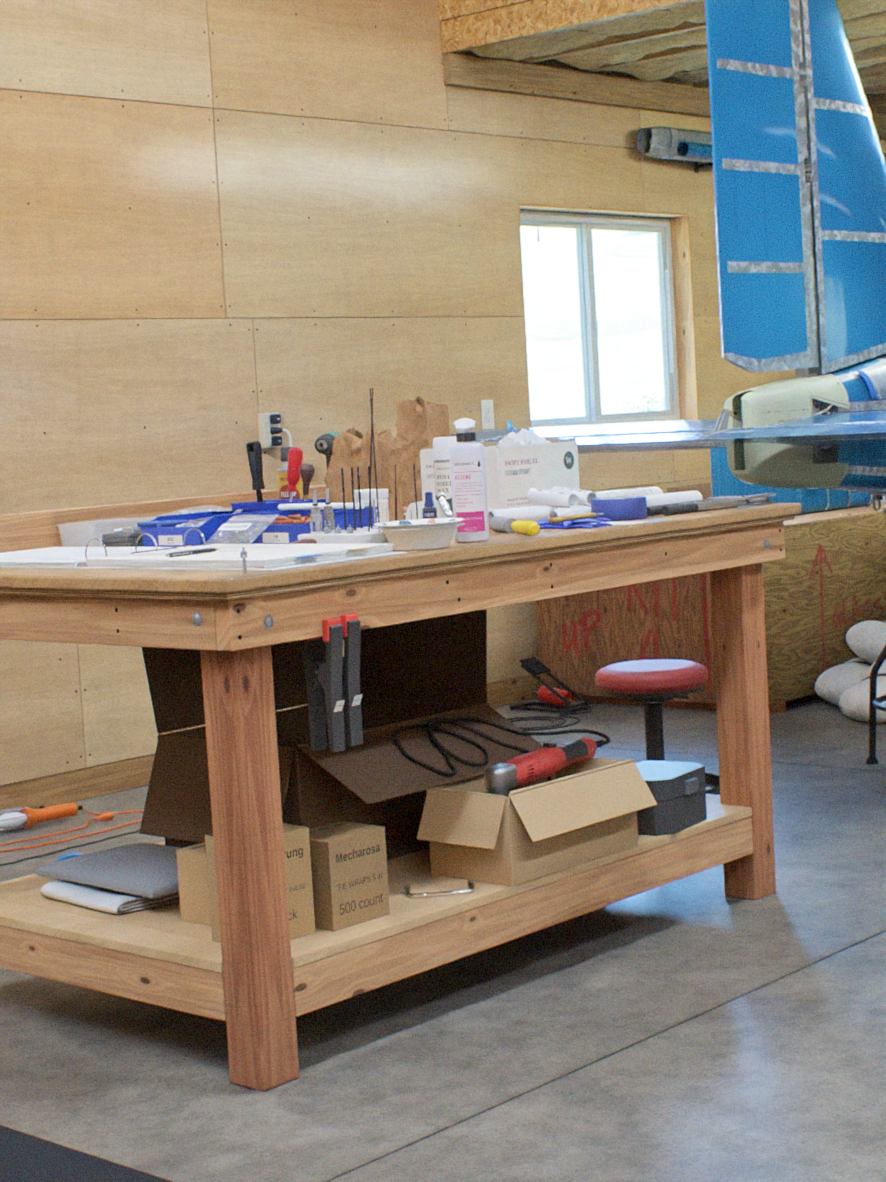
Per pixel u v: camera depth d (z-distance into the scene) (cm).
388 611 368.7
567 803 409.5
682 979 406.7
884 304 586.1
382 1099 345.2
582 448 562.7
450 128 772.7
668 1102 335.4
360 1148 322.4
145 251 662.9
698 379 896.3
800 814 560.0
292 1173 313.2
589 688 787.6
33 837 590.0
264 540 409.4
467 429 390.6
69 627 369.8
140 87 660.0
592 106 837.8
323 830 382.7
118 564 374.1
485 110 787.7
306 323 717.3
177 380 673.5
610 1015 385.5
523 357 806.4
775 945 427.8
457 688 461.9
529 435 494.0
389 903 393.2
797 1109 328.2
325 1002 363.4
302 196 715.0
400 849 434.8
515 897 402.6
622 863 428.7
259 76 698.9
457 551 378.0
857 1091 334.9
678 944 433.2
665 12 718.9
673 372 896.4
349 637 358.5
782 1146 312.3
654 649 764.7
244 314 695.3
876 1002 383.3
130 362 658.6
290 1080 357.1
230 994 355.7
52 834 590.9
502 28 746.8
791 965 411.9
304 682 475.2
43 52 630.9
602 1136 321.5
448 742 433.2
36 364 630.8
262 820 351.4
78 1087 360.5
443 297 770.8
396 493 402.3
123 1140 332.0
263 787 351.5
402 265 753.7
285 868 355.8
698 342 896.0
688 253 890.8
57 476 637.4
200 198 680.2
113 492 654.1
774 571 736.6
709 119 900.6
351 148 732.9
